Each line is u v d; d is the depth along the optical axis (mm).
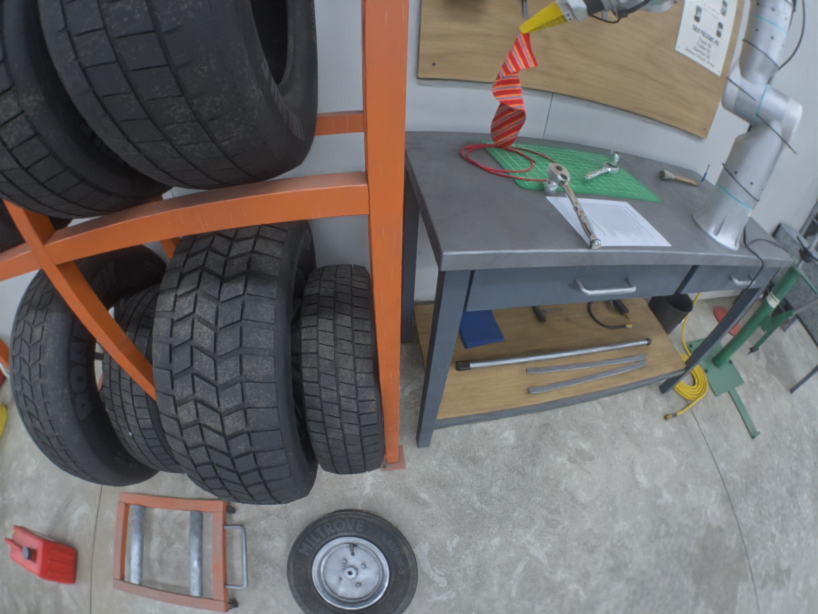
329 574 789
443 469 1094
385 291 472
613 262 516
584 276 571
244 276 505
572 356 1174
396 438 914
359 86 744
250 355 478
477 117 847
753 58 293
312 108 468
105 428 589
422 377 1355
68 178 203
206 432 461
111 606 555
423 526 954
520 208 563
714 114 776
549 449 1139
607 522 923
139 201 347
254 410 479
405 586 744
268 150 288
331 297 718
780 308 1790
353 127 588
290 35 422
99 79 129
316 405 645
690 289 660
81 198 244
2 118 98
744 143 423
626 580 759
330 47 651
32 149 145
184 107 185
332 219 1050
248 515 930
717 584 637
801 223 1276
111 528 771
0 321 987
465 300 594
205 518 895
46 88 125
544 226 526
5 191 158
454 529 947
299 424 877
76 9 76
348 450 682
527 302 605
